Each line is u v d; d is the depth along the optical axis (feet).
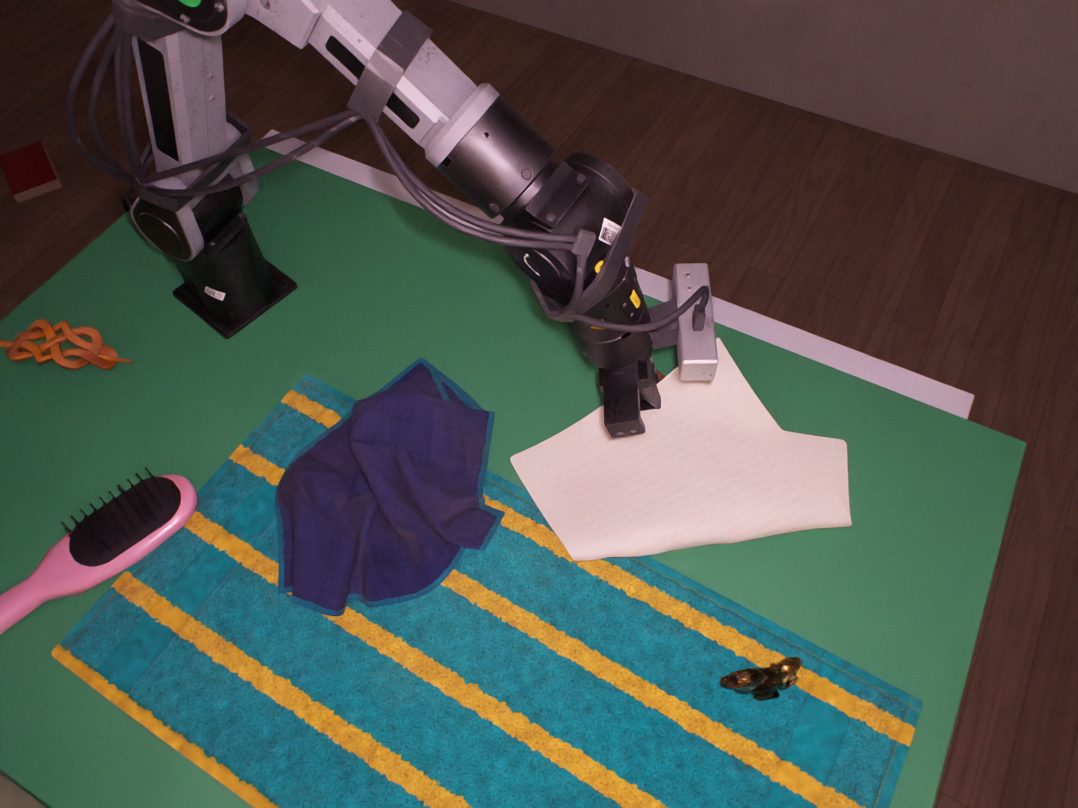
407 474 2.128
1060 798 4.128
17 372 2.515
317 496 2.193
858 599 2.057
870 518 2.179
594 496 2.177
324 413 2.389
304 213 2.876
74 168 6.975
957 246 6.245
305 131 1.680
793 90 7.108
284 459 2.305
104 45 7.975
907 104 6.692
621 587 2.074
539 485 2.239
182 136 1.969
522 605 2.054
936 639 1.997
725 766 1.836
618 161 6.870
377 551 2.139
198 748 1.882
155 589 2.099
